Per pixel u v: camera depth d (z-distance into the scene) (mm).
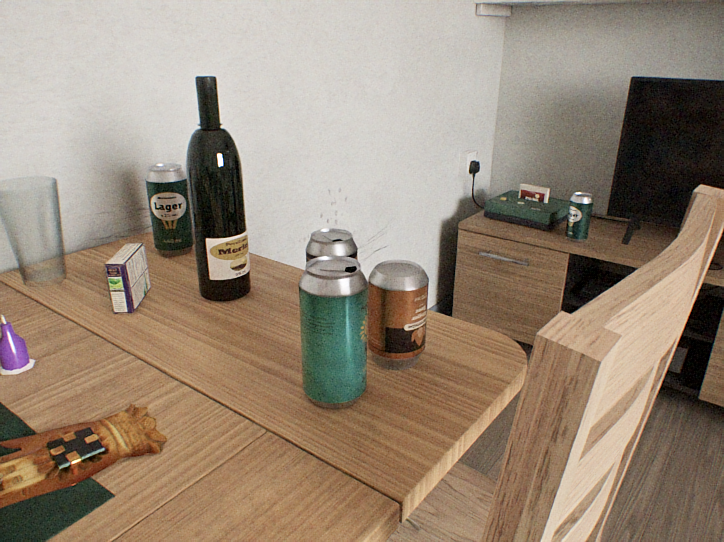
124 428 549
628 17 1860
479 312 2043
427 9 1688
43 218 952
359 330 553
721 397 1635
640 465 1568
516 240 1868
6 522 446
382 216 1766
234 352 684
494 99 2186
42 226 954
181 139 1128
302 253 1505
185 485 485
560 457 313
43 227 956
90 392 607
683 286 414
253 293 838
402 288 605
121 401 593
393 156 1734
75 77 938
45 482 483
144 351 685
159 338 714
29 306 793
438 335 726
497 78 2164
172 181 921
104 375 637
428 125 1851
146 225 1112
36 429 551
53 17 890
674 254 409
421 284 614
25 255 944
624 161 1786
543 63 2066
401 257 1918
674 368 1776
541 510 332
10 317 763
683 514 1410
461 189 2149
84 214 1007
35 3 865
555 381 300
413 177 1855
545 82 2082
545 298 1870
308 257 725
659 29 1819
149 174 923
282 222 1416
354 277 536
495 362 668
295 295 832
